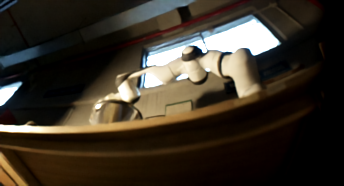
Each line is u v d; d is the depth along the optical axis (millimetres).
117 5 2811
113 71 2319
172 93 1374
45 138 624
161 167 409
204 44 1659
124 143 436
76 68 3034
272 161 185
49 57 3930
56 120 2046
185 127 336
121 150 420
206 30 1822
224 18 1659
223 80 1060
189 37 1993
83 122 1770
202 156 325
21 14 3883
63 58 3754
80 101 2068
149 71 952
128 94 987
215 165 306
